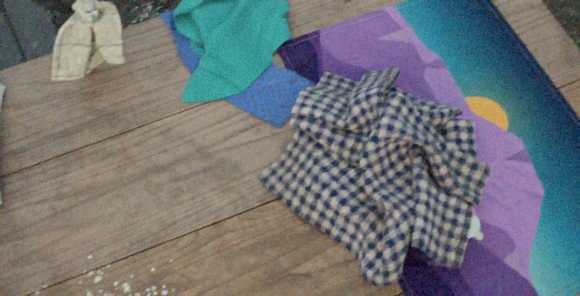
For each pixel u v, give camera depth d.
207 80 1.125
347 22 1.202
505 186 1.050
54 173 1.071
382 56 1.167
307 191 1.017
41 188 1.059
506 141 1.087
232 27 1.157
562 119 1.105
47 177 1.068
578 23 2.190
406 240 0.943
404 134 0.963
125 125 1.111
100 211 1.040
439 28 1.194
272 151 1.085
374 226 0.974
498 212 1.030
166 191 1.055
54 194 1.054
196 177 1.065
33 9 2.244
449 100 1.124
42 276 0.992
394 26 1.197
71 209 1.042
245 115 1.117
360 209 0.988
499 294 0.970
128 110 1.124
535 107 1.116
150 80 1.152
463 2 1.221
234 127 1.107
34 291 0.982
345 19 1.207
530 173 1.060
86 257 1.005
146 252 1.008
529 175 1.059
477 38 1.183
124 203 1.046
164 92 1.140
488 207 1.034
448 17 1.206
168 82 1.149
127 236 1.020
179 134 1.102
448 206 0.975
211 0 1.208
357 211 0.984
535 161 1.070
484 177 0.995
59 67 1.092
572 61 1.160
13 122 1.116
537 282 0.978
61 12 2.236
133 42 1.190
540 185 1.050
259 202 1.044
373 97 1.017
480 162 0.998
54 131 1.107
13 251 1.010
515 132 1.095
